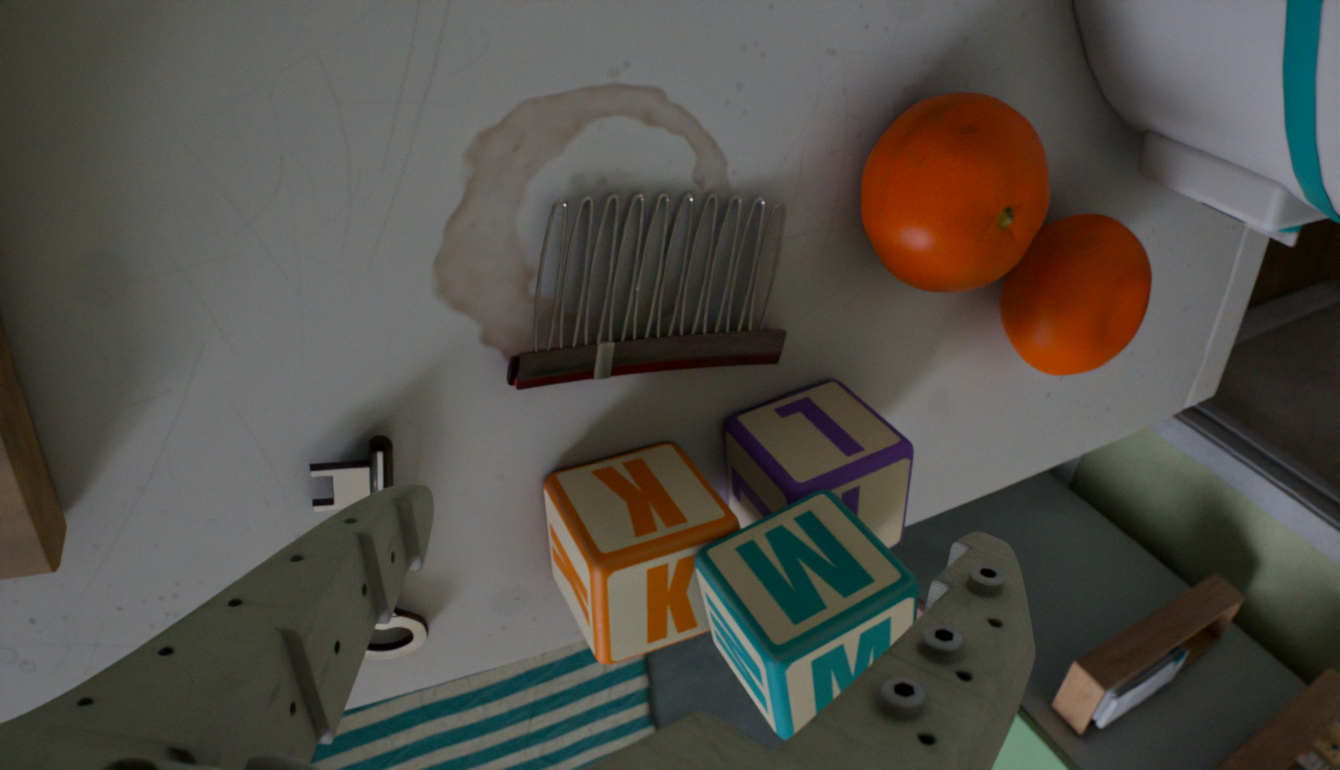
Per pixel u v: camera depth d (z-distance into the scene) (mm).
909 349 260
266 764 51
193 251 157
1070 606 1397
